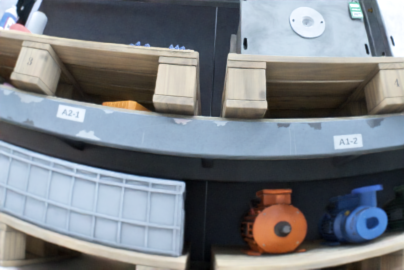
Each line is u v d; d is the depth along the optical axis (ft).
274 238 2.054
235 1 5.413
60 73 3.008
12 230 1.556
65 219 1.792
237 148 2.294
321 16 3.496
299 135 2.374
